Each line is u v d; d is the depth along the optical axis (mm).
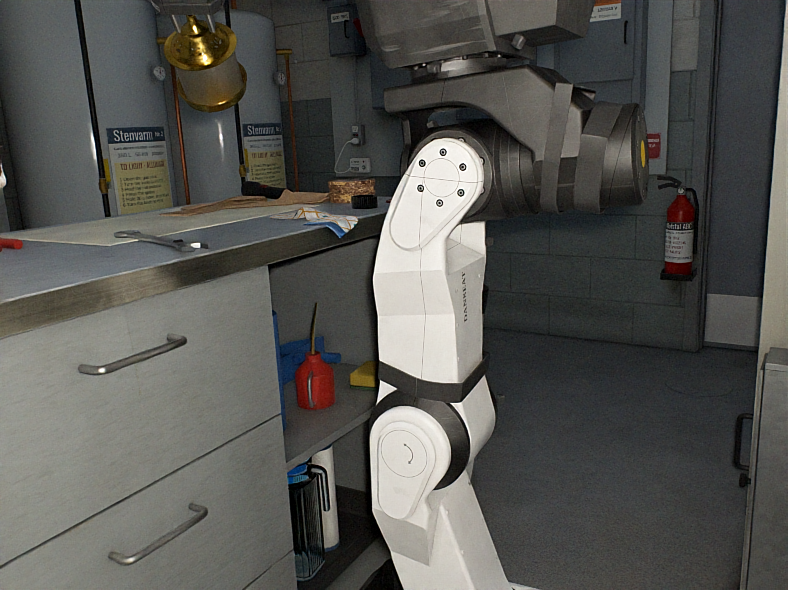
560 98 748
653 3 2901
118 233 1099
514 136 783
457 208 806
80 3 2621
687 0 2851
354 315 1677
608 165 754
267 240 1035
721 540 1751
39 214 2897
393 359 933
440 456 888
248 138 3509
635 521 1850
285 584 1183
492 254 3555
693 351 3138
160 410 925
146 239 1051
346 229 1178
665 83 2945
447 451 886
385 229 860
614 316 3300
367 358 1686
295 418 1406
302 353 1606
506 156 799
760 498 1353
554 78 802
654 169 3044
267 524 1130
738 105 2909
